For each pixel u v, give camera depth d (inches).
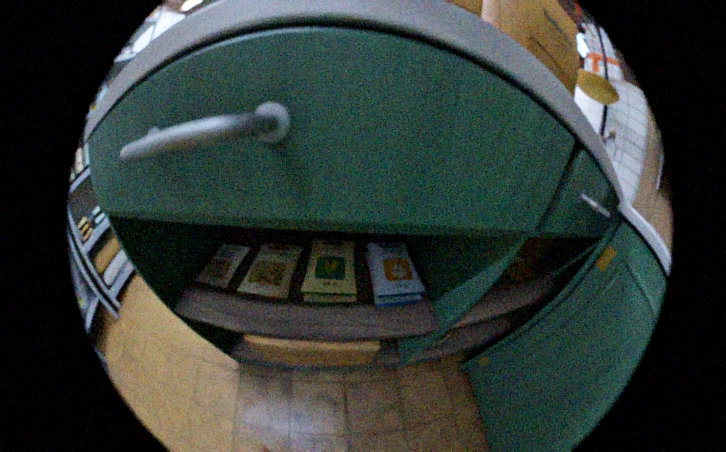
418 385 19.29
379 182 3.92
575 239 15.44
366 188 3.98
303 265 16.29
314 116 2.95
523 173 4.11
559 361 7.15
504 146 3.60
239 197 3.66
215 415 9.06
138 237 5.75
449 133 3.39
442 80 2.71
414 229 5.61
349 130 3.20
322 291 12.15
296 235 19.87
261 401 13.89
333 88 2.69
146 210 3.15
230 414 10.39
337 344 14.40
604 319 4.42
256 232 19.09
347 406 16.11
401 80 2.71
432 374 20.73
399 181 3.96
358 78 2.63
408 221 4.66
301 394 16.39
